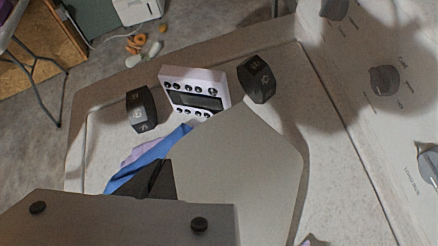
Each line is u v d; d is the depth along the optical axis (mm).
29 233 64
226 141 233
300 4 473
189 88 337
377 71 288
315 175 336
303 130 372
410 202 273
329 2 353
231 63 456
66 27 1656
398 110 284
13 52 1604
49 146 1551
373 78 287
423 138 251
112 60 1880
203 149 197
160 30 1907
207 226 77
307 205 317
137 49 1838
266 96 370
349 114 374
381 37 296
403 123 278
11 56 1254
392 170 302
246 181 230
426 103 244
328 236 293
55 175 1427
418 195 261
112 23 1965
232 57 466
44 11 1474
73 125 437
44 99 1800
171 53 491
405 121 275
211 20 1936
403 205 285
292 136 370
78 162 395
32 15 1460
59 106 1728
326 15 373
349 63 366
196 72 330
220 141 224
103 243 65
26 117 1733
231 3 2018
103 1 1780
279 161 287
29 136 1627
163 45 1868
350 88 371
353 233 289
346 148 348
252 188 232
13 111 1796
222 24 1894
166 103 431
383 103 309
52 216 72
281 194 259
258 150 274
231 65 454
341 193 317
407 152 275
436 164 220
